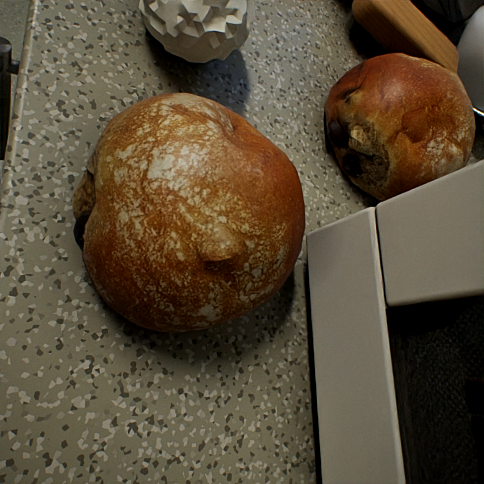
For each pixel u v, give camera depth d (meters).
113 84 0.197
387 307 0.164
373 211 0.175
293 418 0.199
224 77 0.233
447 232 0.142
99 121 0.188
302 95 0.262
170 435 0.169
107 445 0.156
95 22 0.201
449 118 0.233
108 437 0.157
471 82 0.320
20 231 0.160
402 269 0.157
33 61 0.180
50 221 0.167
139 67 0.207
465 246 0.136
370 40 0.315
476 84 0.316
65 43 0.190
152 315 0.148
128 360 0.168
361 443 0.164
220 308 0.151
